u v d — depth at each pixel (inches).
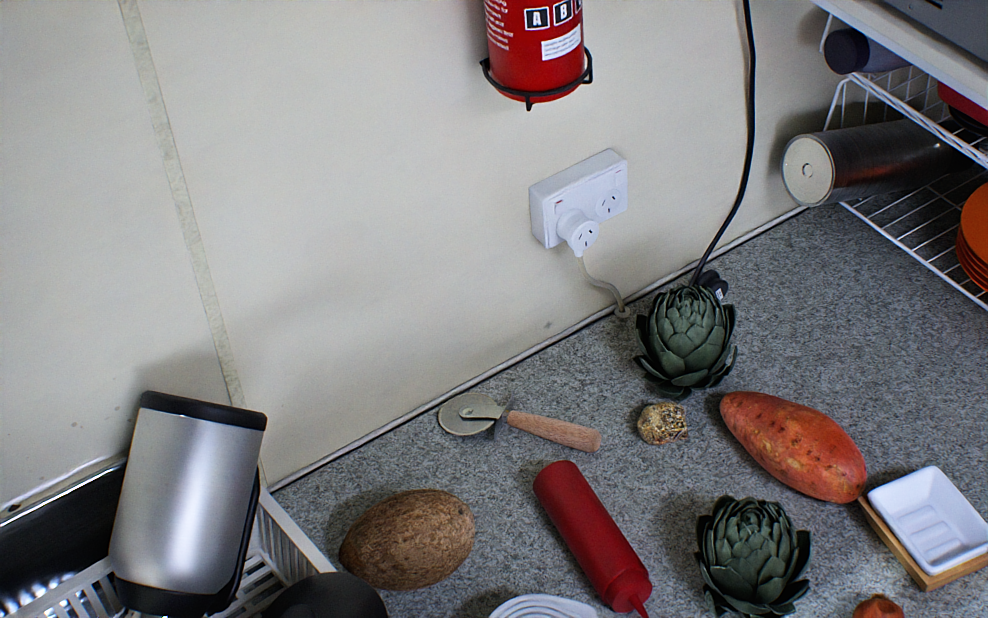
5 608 61.59
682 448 67.31
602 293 73.23
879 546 62.75
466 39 59.44
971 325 71.60
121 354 58.30
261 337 61.99
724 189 74.19
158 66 52.19
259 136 56.30
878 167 72.47
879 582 61.46
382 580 60.93
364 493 66.67
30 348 55.71
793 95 73.20
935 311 72.44
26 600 62.00
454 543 60.67
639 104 67.27
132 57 51.43
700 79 68.68
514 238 67.44
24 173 51.53
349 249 62.08
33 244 53.30
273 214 58.75
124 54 51.19
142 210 55.15
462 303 67.85
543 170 66.07
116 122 52.48
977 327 71.48
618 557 60.58
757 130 73.10
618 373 70.89
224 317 60.24
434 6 57.62
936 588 61.07
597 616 61.19
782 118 73.70
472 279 67.35
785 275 74.95
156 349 59.16
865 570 61.93
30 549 60.59
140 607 56.91
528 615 58.14
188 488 56.64
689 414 68.74
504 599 62.10
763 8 68.45
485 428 68.43
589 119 65.96
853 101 76.24
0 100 49.52
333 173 59.34
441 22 58.25
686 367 67.92
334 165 59.14
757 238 77.08
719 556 58.70
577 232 65.57
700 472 66.25
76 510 60.81
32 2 48.27
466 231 65.43
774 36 69.96
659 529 64.15
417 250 64.36
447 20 58.36
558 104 64.35
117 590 57.76
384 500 61.89
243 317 60.82
